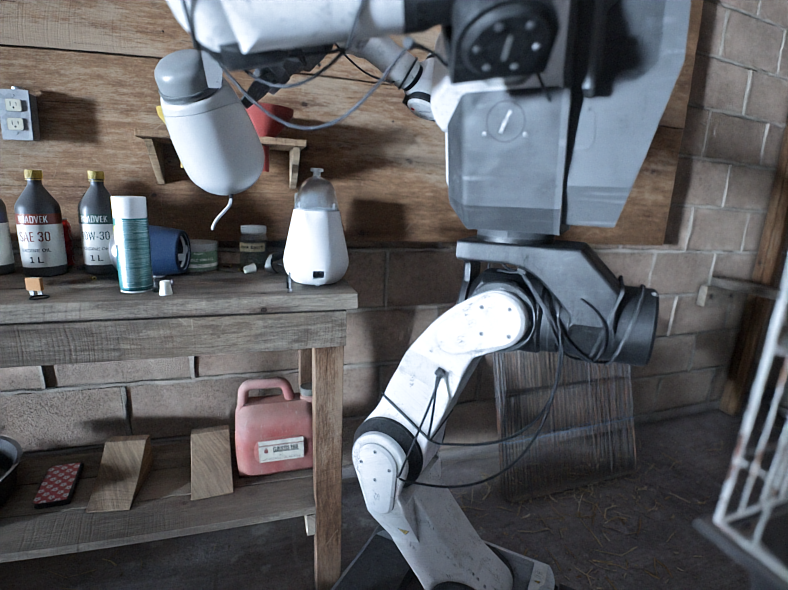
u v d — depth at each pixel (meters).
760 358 2.238
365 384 1.482
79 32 0.943
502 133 0.516
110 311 0.747
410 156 1.276
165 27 0.997
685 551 1.265
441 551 0.769
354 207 1.260
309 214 0.897
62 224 0.926
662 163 1.599
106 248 0.943
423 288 1.461
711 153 1.745
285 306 0.849
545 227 0.546
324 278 0.924
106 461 1.021
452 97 0.530
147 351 0.778
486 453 1.743
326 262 0.909
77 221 1.039
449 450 1.675
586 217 0.524
